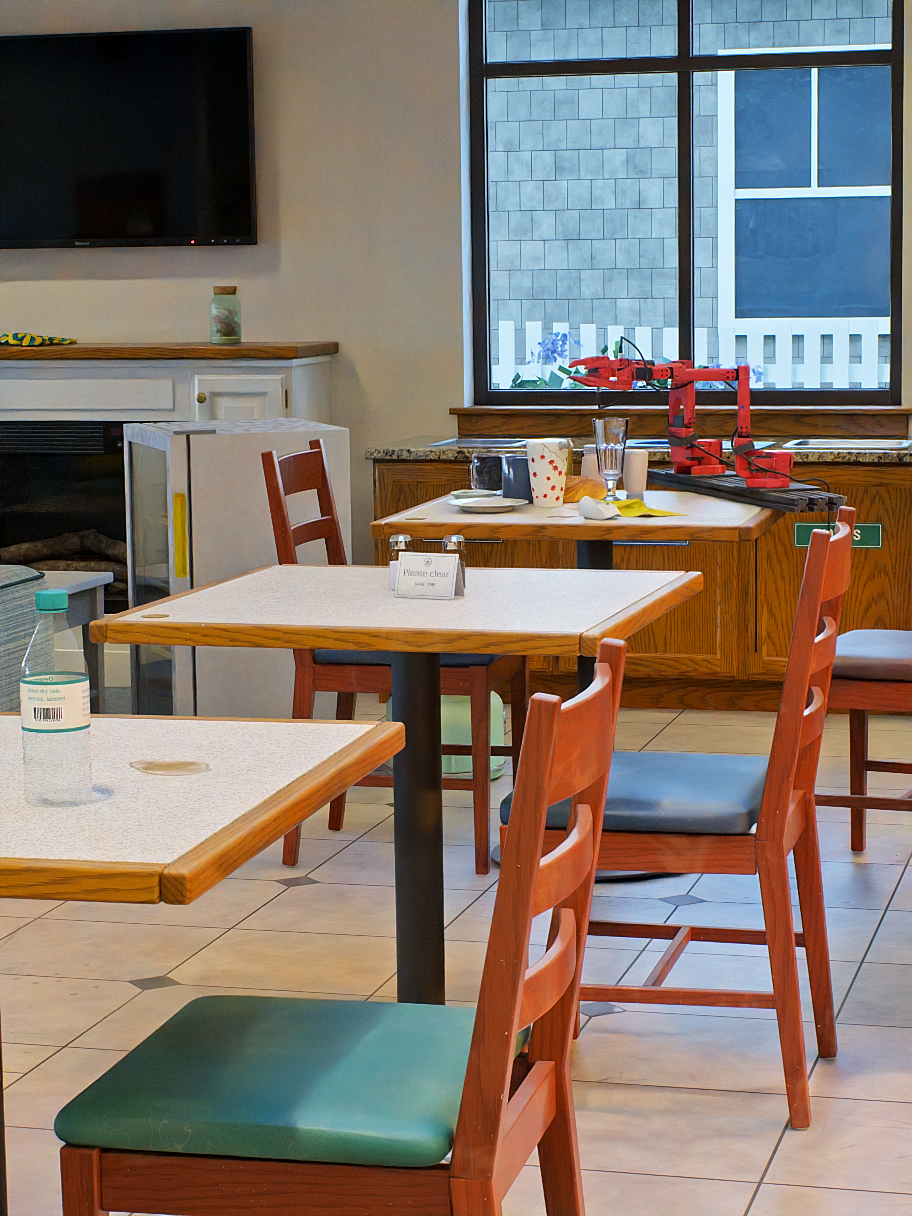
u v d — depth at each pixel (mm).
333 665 5616
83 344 8269
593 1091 4139
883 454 7265
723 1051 4336
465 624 3843
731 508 5536
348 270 8177
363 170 8125
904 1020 4496
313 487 5905
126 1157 2549
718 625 7461
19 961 4961
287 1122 2507
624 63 7992
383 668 5588
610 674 2684
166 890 2318
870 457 7275
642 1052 4337
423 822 4192
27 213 8332
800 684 3853
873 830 5976
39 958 4980
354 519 8271
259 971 4866
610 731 2656
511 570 4497
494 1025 2459
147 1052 2705
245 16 8161
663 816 3905
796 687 3855
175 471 6481
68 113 8256
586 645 3724
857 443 7664
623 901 5353
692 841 3920
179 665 6543
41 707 2568
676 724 7362
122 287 8373
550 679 7695
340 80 8109
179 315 8336
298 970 4869
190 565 6538
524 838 2431
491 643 3761
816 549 3824
